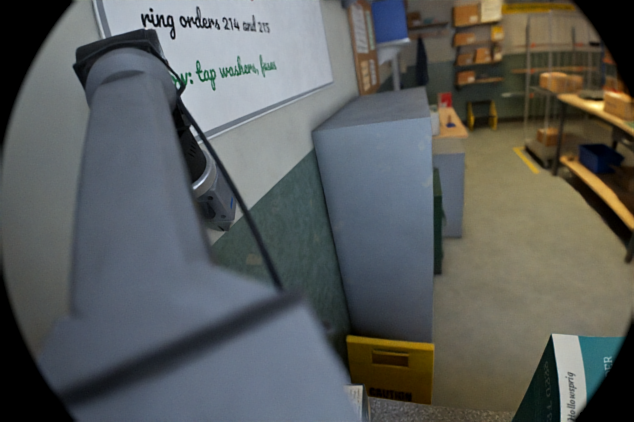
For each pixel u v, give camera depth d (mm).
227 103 478
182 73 382
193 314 66
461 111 5014
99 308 65
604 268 1619
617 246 1746
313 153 866
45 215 227
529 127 4445
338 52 1165
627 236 1795
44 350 56
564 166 2988
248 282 71
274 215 631
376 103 1108
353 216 953
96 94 143
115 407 52
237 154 510
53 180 234
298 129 765
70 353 57
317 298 866
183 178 104
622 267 1572
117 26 283
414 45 4705
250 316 65
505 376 1230
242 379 59
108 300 66
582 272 1649
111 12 273
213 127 445
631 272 1507
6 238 190
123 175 97
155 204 88
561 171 2898
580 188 2520
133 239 79
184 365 59
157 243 78
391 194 874
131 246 77
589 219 2088
